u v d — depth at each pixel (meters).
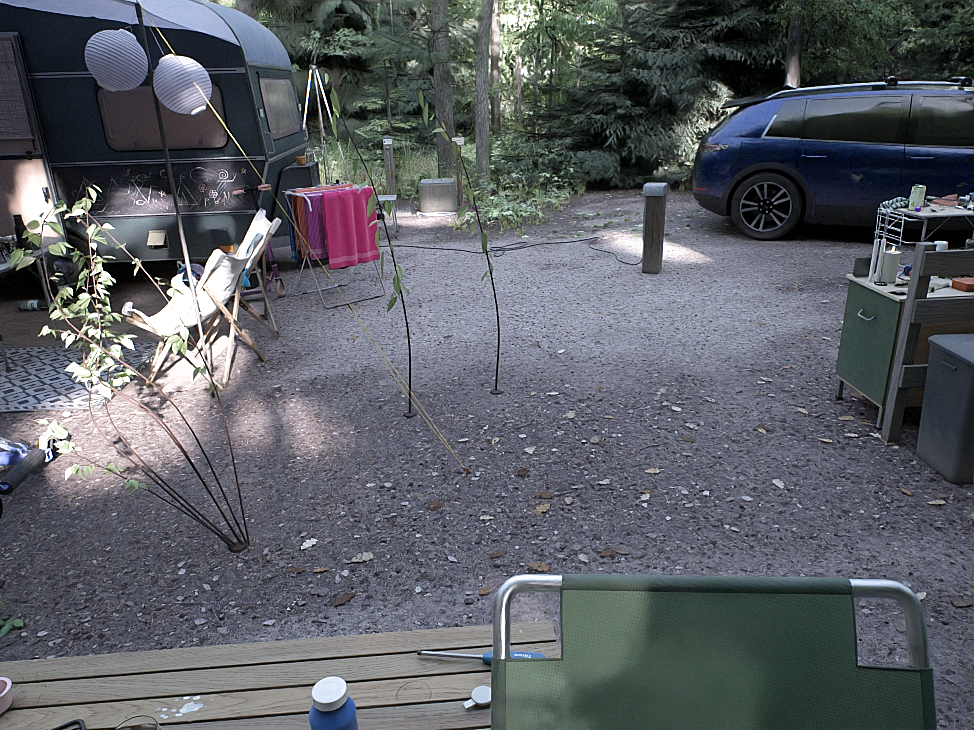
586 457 3.504
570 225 9.254
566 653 0.891
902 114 7.235
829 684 0.869
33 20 5.681
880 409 3.674
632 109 11.691
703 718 0.881
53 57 5.783
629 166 12.497
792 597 0.885
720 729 0.879
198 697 1.377
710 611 0.889
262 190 6.128
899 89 7.288
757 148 7.793
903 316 3.391
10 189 6.043
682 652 0.887
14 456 3.499
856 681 0.866
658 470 3.377
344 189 6.021
